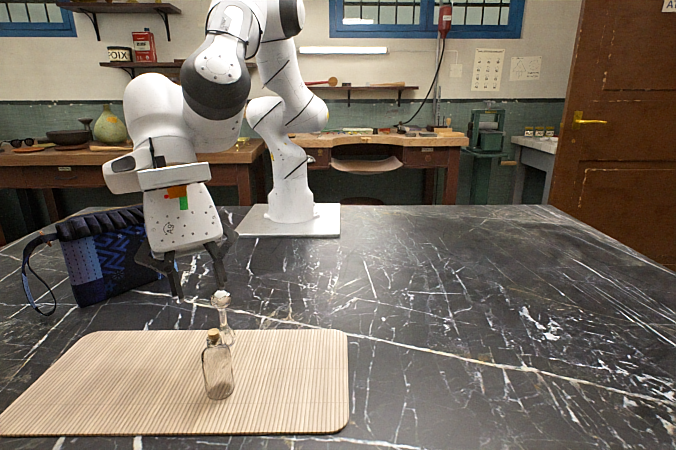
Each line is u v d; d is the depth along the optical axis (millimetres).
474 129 2368
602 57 1858
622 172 2020
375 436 479
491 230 1187
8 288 845
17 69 2446
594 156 1997
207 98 542
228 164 2090
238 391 547
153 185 496
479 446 465
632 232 2122
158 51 2454
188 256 1007
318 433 483
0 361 616
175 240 534
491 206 1434
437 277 888
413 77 2580
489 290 829
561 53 2580
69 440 475
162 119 578
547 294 812
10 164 1998
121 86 2508
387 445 467
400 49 2521
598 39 1824
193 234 544
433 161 2192
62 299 799
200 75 533
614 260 974
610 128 1950
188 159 574
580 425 494
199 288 842
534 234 1152
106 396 538
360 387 559
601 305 770
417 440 474
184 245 538
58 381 567
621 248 1048
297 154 1174
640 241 2136
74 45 2419
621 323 710
